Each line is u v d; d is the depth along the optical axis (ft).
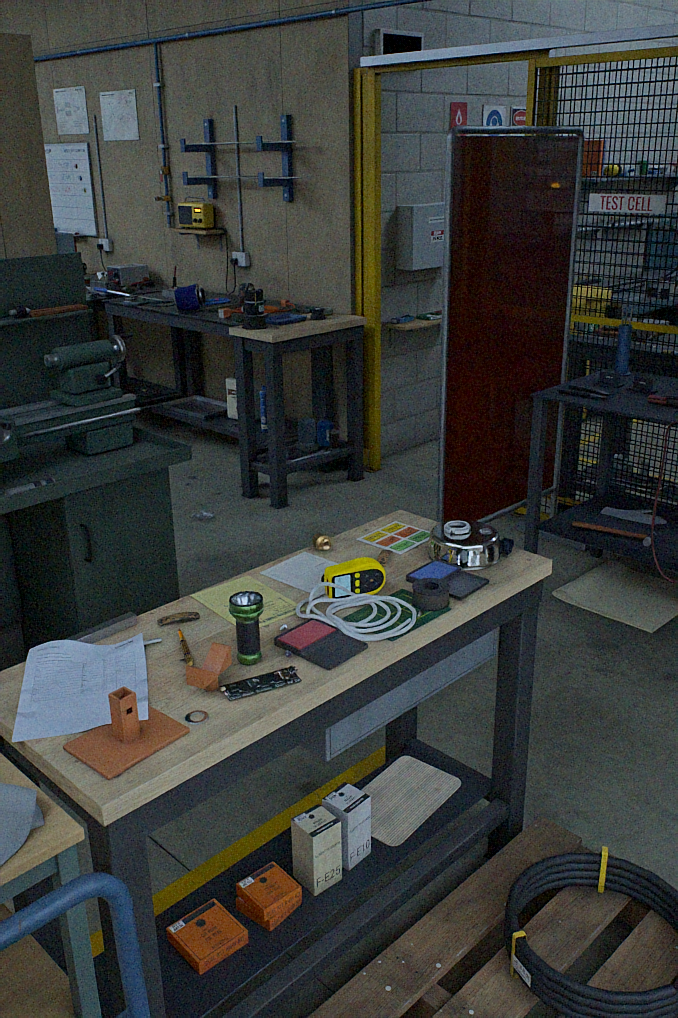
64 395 9.975
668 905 6.492
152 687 5.290
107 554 9.948
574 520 12.255
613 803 8.479
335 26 14.985
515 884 6.469
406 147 16.404
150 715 4.982
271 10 15.875
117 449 10.375
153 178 19.510
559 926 6.531
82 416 9.964
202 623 5.998
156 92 18.672
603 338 13.282
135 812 4.545
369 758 9.156
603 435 12.893
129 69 19.093
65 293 10.644
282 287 17.569
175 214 19.307
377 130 15.157
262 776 8.922
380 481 16.775
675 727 9.568
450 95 16.887
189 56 17.678
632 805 8.449
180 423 20.558
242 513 15.400
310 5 15.237
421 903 7.392
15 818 4.168
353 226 15.988
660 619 11.649
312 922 6.364
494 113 17.861
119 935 3.427
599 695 10.146
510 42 12.808
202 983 5.911
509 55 13.050
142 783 4.487
